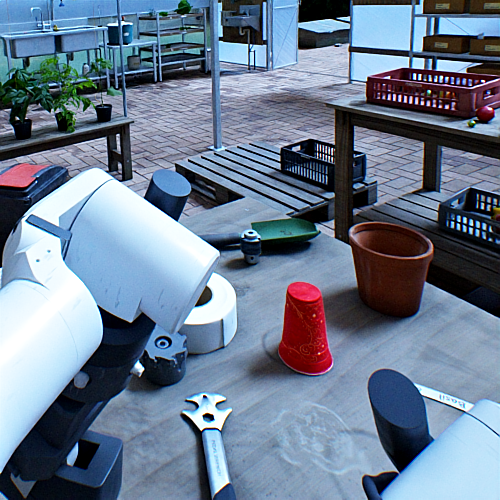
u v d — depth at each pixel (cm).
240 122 494.6
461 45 482.6
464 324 85.9
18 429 24.3
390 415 37.1
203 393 73.1
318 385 74.1
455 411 70.7
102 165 394.6
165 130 479.7
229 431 67.5
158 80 741.0
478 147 178.8
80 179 37.4
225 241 110.3
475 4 468.9
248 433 67.1
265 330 85.5
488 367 77.8
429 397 72.2
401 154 385.2
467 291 222.4
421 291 87.1
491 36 485.2
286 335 78.2
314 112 515.8
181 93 641.5
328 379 75.1
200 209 308.8
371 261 86.6
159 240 34.5
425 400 71.9
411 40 517.3
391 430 37.8
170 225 35.8
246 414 69.8
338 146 227.2
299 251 109.0
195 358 80.1
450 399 72.1
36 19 670.8
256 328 86.1
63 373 27.0
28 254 30.3
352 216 231.0
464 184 327.7
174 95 632.0
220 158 355.3
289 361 77.5
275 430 67.4
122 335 36.5
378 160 375.6
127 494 60.7
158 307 33.3
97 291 36.0
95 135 343.3
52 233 32.2
